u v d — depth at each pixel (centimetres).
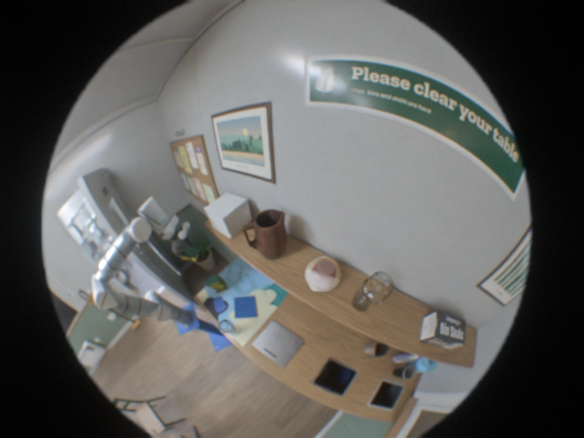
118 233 53.9
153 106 72.1
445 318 23.8
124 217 83.1
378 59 11.6
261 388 93.3
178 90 49.5
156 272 92.1
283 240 53.5
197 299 86.7
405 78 11.4
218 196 93.3
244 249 62.8
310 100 27.5
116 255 32.8
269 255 55.2
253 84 31.5
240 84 33.2
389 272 44.6
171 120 77.8
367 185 34.1
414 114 15.6
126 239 38.3
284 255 60.3
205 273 200.8
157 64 23.8
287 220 64.6
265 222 57.4
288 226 66.8
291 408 74.3
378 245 42.2
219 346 125.8
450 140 12.8
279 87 29.0
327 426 49.7
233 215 63.6
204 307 83.0
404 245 35.4
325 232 54.6
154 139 95.1
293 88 27.5
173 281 127.6
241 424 52.6
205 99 45.4
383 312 39.6
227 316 80.2
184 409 48.5
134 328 106.4
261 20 11.4
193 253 66.7
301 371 56.0
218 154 65.5
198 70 33.8
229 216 61.4
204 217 159.6
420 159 20.9
